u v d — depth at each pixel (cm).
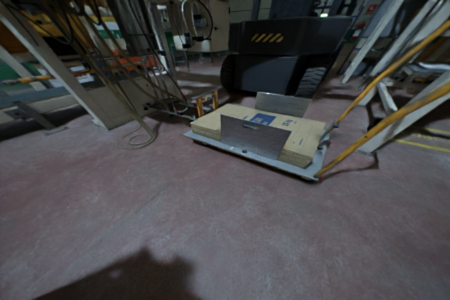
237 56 165.1
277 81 163.4
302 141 83.3
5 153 115.5
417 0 208.2
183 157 107.6
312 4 149.7
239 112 116.3
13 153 115.3
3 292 51.9
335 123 72.7
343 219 69.7
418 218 69.4
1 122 122.3
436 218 69.3
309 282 52.4
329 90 224.5
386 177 89.2
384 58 185.8
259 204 76.7
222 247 61.5
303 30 122.8
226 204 77.1
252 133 78.2
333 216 71.0
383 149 110.3
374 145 99.7
